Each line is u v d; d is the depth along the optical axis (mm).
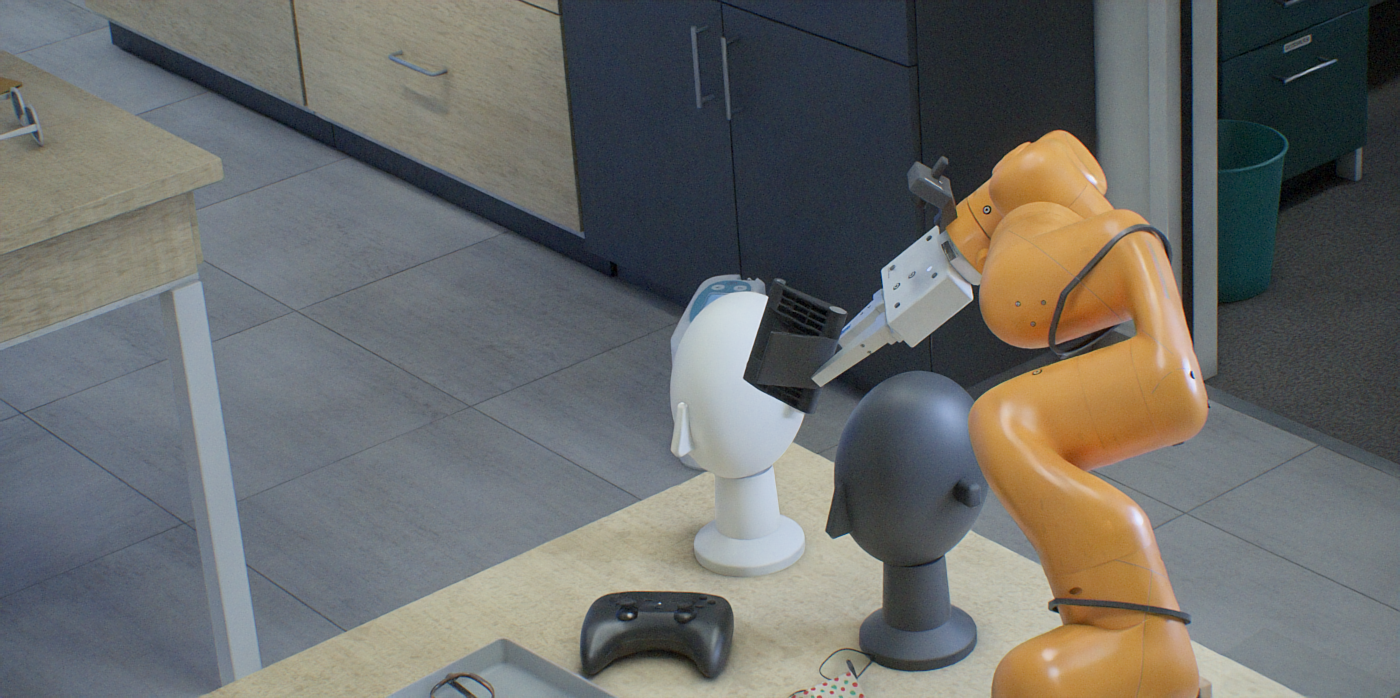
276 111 6959
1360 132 6161
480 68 6091
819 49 5208
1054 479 2257
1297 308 5727
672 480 5300
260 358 5856
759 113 5403
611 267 6068
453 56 6157
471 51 6097
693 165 5616
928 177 2706
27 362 5915
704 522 3307
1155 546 2274
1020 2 5152
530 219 6244
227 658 4694
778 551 3204
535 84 5951
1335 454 5213
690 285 5751
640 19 5597
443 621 3160
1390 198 6145
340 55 6519
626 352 5765
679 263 5756
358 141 6704
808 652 3055
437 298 6044
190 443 4542
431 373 5744
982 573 3169
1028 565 3177
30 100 4619
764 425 3127
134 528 5284
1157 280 2325
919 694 2972
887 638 3025
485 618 3160
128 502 5371
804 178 5361
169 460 5503
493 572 3243
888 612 3027
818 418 5468
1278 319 5692
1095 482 2267
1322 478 5142
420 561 5109
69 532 5288
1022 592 3129
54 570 5172
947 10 5050
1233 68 5858
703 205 5632
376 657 3106
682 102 5578
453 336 5882
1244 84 5892
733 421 3109
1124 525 2252
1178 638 2260
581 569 3236
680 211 5697
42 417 5696
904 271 2772
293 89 6734
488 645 3054
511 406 5598
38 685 4842
